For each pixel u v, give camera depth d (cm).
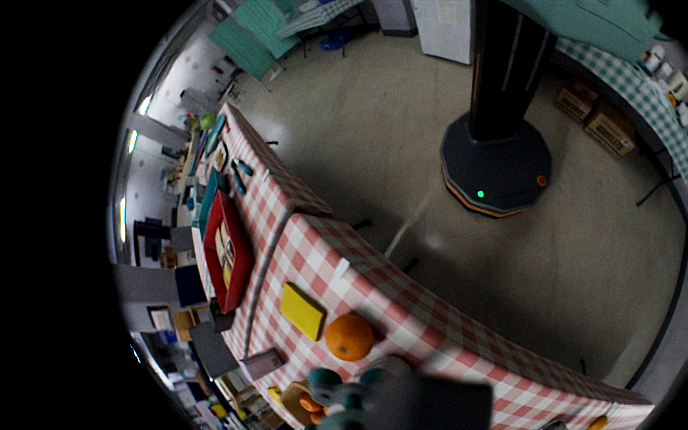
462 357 20.2
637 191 72.7
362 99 123.5
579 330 70.9
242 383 108.9
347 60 142.1
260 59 124.2
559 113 94.5
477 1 18.4
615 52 7.5
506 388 17.7
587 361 62.7
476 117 58.5
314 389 7.8
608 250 75.2
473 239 93.7
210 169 43.9
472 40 86.7
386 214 103.9
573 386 17.1
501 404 17.0
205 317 73.3
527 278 85.0
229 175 38.2
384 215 104.0
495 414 16.6
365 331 19.5
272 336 25.9
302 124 133.3
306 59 168.7
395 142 110.6
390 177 107.1
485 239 92.5
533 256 86.2
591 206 82.3
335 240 30.1
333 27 161.3
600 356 60.0
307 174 120.5
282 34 106.1
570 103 82.7
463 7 58.4
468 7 56.9
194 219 33.9
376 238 102.8
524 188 68.4
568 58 75.0
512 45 25.7
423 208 100.8
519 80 37.6
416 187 103.3
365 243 40.5
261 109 166.5
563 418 12.3
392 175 107.1
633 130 56.4
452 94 110.1
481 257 91.5
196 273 58.8
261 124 155.8
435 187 101.5
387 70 125.9
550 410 14.1
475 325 31.8
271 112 155.1
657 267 56.4
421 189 102.7
